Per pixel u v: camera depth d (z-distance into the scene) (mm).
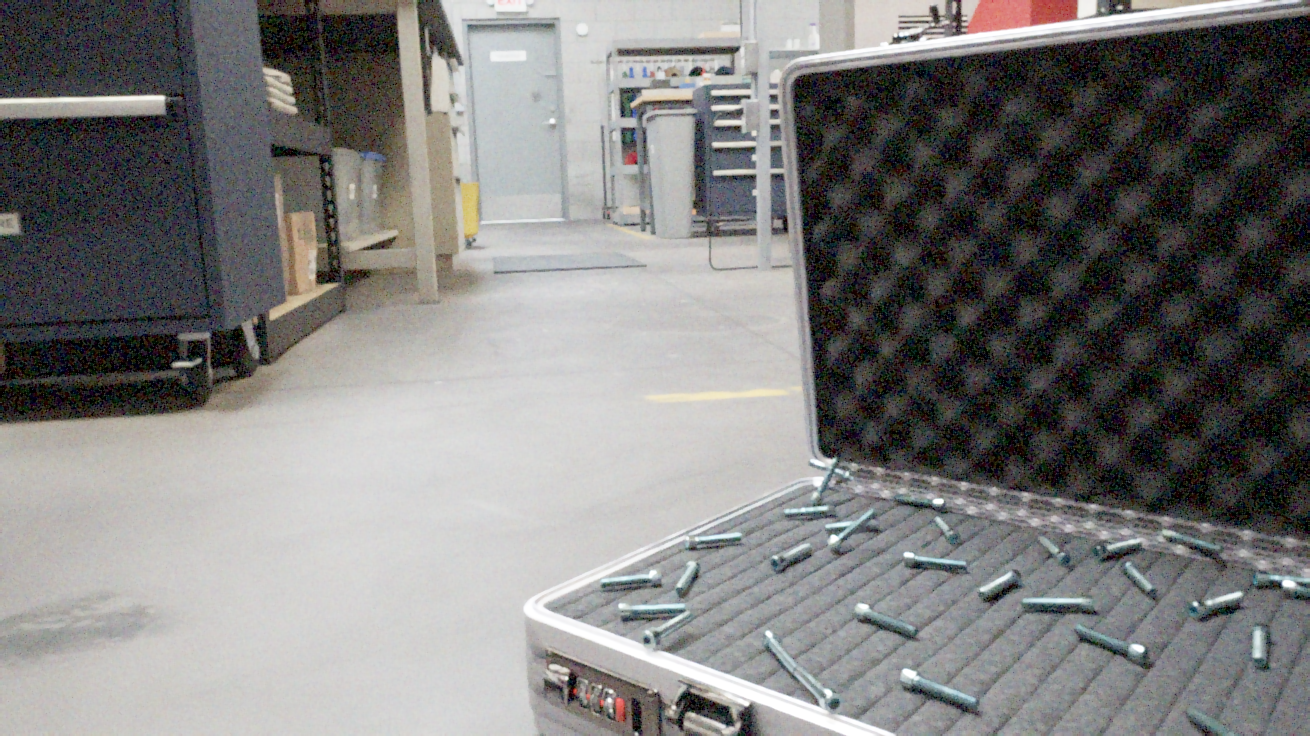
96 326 1457
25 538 968
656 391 1558
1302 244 560
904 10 3538
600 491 1052
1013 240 659
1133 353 626
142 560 896
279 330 2034
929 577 601
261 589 819
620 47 8154
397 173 4054
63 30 1381
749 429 1296
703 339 2068
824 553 646
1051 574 599
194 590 822
